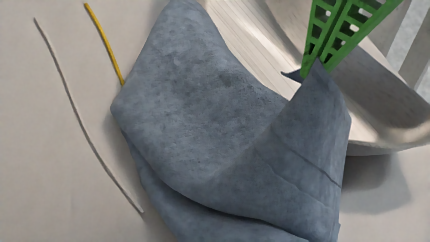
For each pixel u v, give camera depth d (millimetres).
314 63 523
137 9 704
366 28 505
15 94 636
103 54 671
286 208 552
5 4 685
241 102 603
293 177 545
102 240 578
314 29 522
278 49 700
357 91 674
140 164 607
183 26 635
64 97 641
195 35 631
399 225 622
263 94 605
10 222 576
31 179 597
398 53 1997
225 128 602
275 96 606
